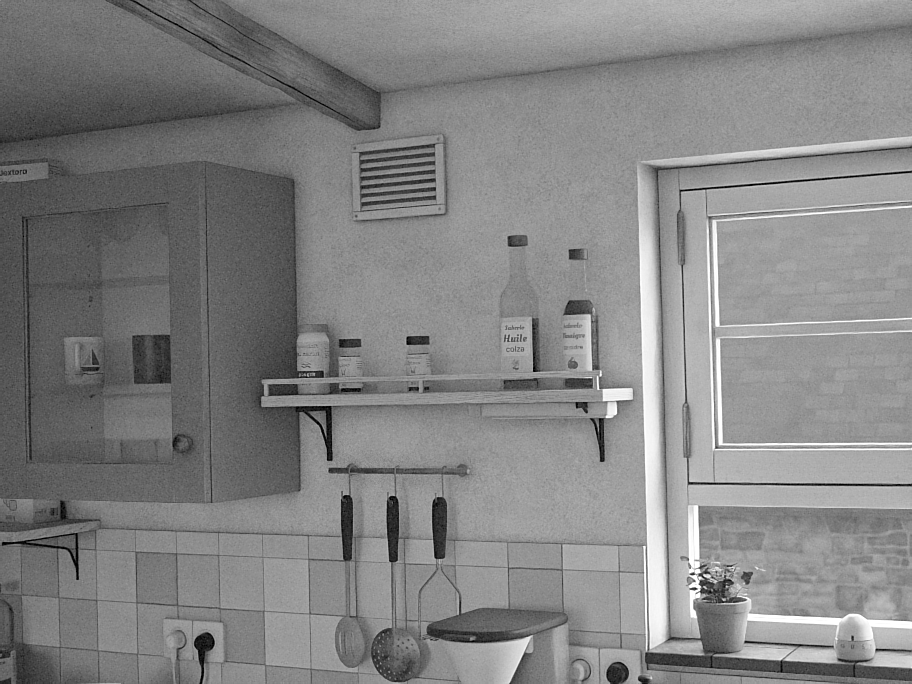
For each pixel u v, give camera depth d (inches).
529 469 102.38
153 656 116.87
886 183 95.55
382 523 107.78
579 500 100.62
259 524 112.81
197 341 100.57
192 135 116.26
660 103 98.28
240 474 103.89
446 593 104.78
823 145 93.60
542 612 97.01
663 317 102.52
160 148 117.72
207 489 100.37
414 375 99.86
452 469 103.31
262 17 93.40
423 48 98.21
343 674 108.66
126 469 103.32
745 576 95.77
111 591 118.93
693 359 101.47
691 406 101.49
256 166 113.37
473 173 104.69
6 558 124.28
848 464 96.46
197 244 100.68
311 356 106.17
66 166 122.29
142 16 86.52
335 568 109.09
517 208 103.06
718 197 100.79
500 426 103.45
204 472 100.17
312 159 111.00
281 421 108.91
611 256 99.77
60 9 93.05
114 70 104.98
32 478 107.39
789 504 98.24
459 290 105.09
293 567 110.81
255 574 112.41
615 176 99.70
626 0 88.35
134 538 117.89
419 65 101.71
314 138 110.94
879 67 91.61
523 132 102.92
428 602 105.44
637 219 98.93
